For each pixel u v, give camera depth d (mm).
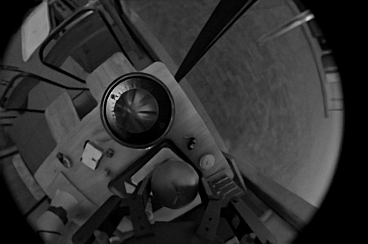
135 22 1031
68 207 317
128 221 402
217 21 204
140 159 400
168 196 100
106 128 212
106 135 345
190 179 108
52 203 278
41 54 259
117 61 637
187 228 55
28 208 585
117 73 644
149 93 212
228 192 345
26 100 887
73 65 986
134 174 413
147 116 186
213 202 78
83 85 1027
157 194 105
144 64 1090
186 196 103
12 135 868
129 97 175
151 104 189
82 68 729
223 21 190
